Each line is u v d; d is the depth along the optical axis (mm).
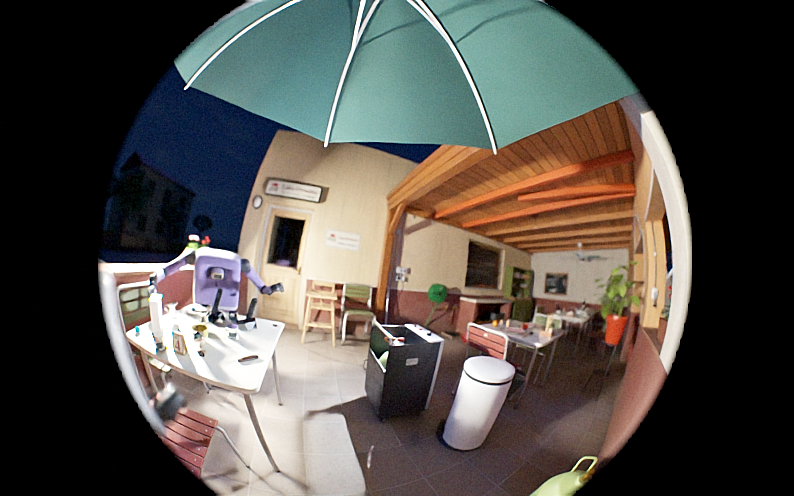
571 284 3826
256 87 482
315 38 359
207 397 597
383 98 737
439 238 3803
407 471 577
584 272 3454
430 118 808
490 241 4455
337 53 486
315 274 2864
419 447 803
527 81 398
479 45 356
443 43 418
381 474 542
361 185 3191
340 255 3034
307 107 752
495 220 3096
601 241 2408
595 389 874
